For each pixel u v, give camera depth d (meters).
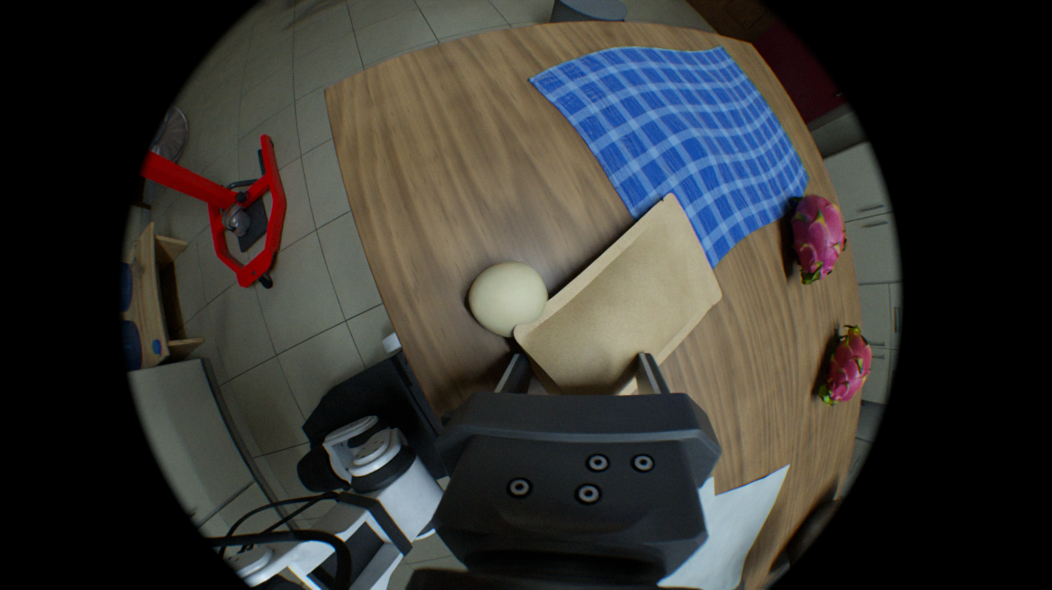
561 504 0.068
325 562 0.229
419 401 0.820
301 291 0.968
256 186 0.870
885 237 0.593
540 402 0.110
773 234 0.235
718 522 0.220
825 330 0.246
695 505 0.056
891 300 0.618
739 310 0.225
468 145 0.204
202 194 0.623
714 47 0.243
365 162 0.196
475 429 0.100
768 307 0.230
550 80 0.211
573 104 0.212
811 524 0.225
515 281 0.164
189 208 0.887
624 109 0.218
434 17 1.050
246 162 0.939
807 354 0.239
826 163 0.847
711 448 0.080
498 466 0.084
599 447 0.086
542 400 0.111
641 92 0.221
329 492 0.360
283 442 0.931
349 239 0.995
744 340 0.225
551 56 0.214
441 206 0.201
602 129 0.214
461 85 0.205
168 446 0.438
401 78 0.200
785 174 0.242
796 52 0.575
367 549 0.300
